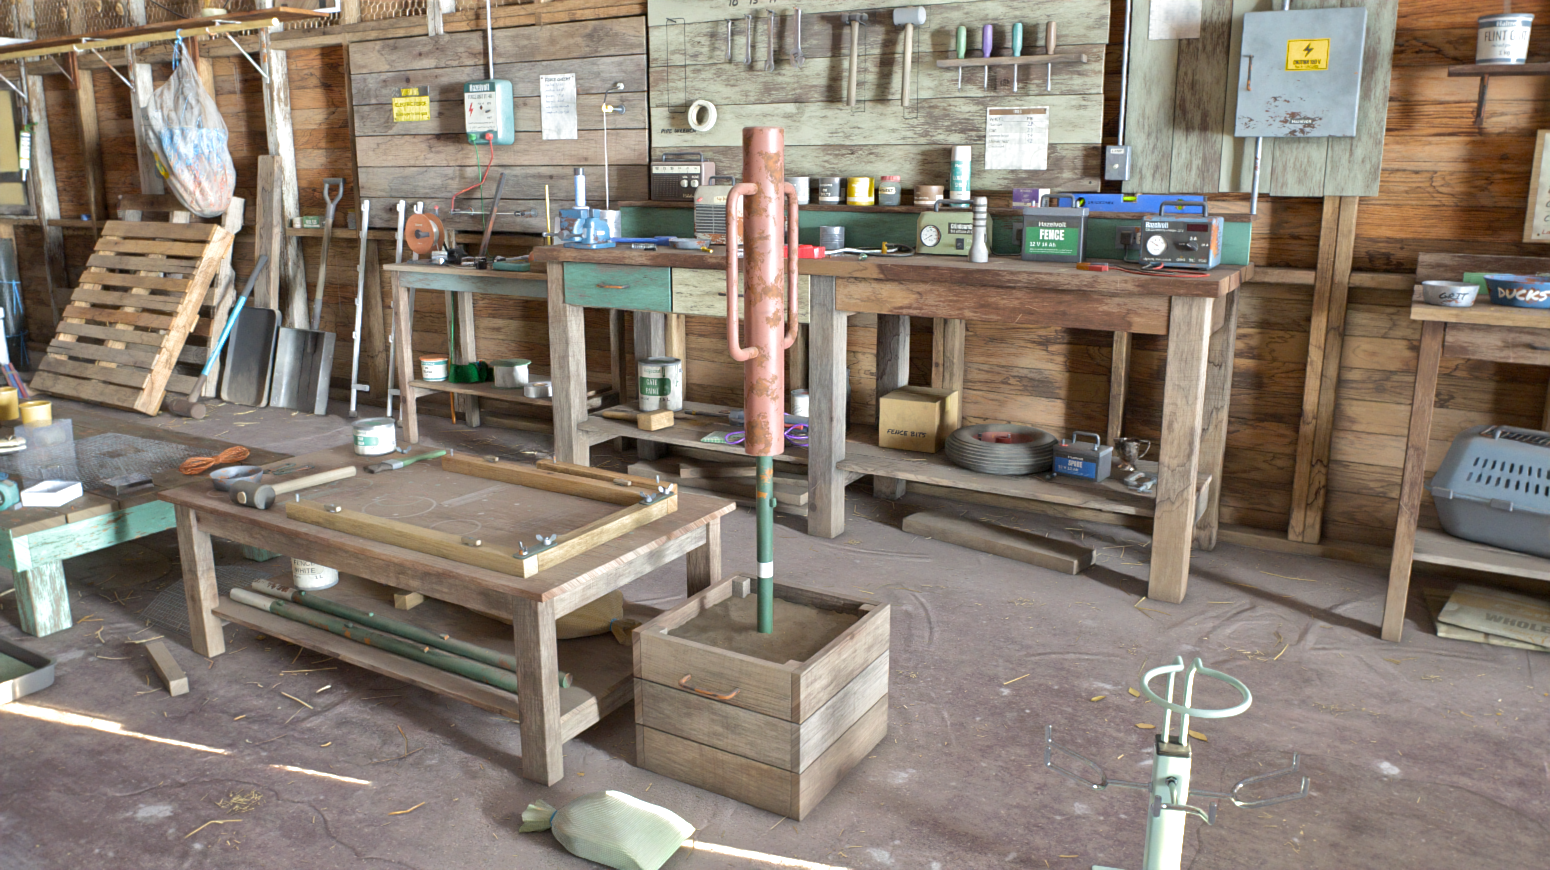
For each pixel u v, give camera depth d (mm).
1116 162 3420
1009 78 3580
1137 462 3541
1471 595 2991
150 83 6126
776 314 2057
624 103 4377
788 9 3933
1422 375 2640
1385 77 3039
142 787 2140
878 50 3791
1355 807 2068
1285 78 3066
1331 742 2306
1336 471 3407
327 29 5193
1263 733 2347
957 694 2534
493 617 2603
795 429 3941
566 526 2405
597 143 4484
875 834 2003
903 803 2100
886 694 2330
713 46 4120
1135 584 3191
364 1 5157
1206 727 2375
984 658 2718
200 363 5688
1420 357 2635
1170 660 2700
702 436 3888
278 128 5525
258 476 2692
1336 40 2982
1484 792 2110
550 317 4015
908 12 3653
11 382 5630
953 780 2178
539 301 4958
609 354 4809
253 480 2679
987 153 3665
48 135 6799
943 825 2029
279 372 5490
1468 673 2611
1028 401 3878
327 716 2429
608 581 2260
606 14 4364
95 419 3865
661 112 4296
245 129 5790
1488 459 2753
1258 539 3480
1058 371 3804
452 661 2356
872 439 3842
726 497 3959
